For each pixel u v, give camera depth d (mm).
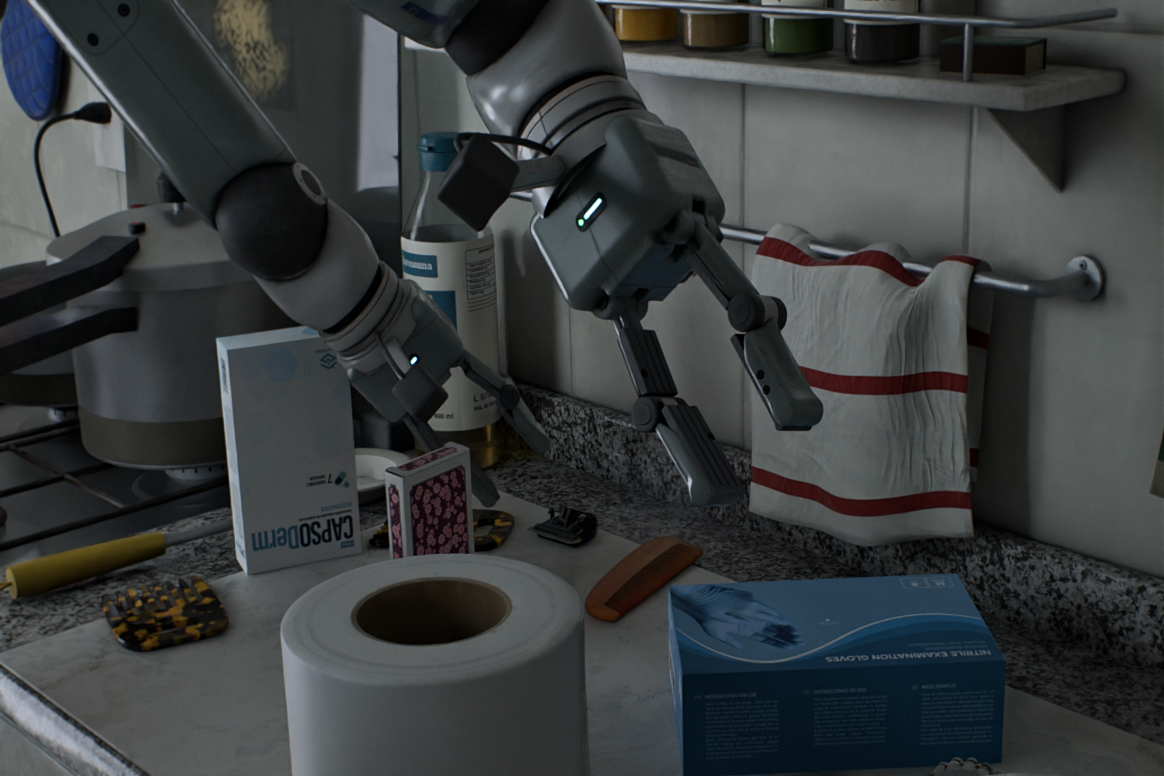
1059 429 1058
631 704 989
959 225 1081
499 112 755
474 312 1348
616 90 743
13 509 1419
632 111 735
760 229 1209
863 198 1134
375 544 1228
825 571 1177
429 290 1337
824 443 1103
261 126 1047
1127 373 1014
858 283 1061
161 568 1206
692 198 722
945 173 1081
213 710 993
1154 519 1021
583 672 842
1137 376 1009
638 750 937
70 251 1355
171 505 1420
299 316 1088
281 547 1188
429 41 756
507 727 791
